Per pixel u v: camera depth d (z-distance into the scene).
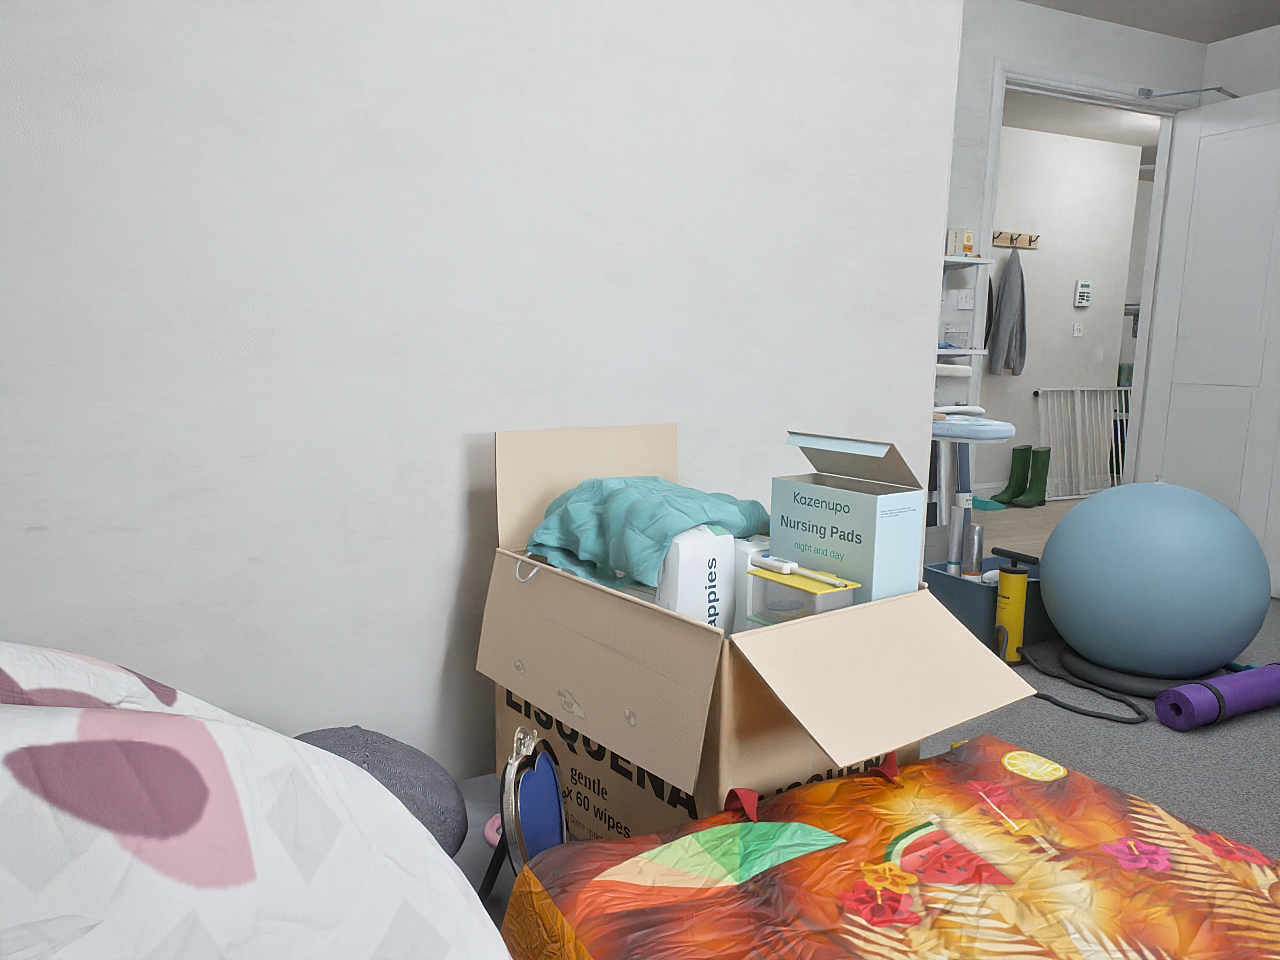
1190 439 4.286
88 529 1.039
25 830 0.346
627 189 1.275
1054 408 6.477
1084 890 0.708
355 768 0.473
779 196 1.388
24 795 0.352
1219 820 2.133
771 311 1.409
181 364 1.057
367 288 1.137
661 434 1.314
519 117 1.193
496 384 1.228
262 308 1.087
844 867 0.724
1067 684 2.946
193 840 0.369
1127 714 2.721
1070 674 3.036
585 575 1.106
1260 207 3.980
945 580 3.363
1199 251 4.216
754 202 1.369
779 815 0.804
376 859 0.435
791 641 0.875
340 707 1.193
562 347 1.263
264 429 1.106
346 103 1.098
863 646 0.906
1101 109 5.479
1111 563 2.789
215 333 1.069
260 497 1.115
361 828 0.439
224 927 0.363
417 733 1.245
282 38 1.060
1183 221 4.276
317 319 1.116
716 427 1.393
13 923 0.322
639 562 1.030
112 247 1.013
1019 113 5.579
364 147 1.114
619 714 0.938
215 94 1.037
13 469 1.000
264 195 1.072
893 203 1.486
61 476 1.021
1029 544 4.986
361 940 0.408
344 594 1.176
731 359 1.389
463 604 1.249
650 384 1.332
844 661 0.878
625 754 0.924
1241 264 4.056
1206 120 4.169
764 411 1.429
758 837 0.766
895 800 0.835
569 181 1.235
